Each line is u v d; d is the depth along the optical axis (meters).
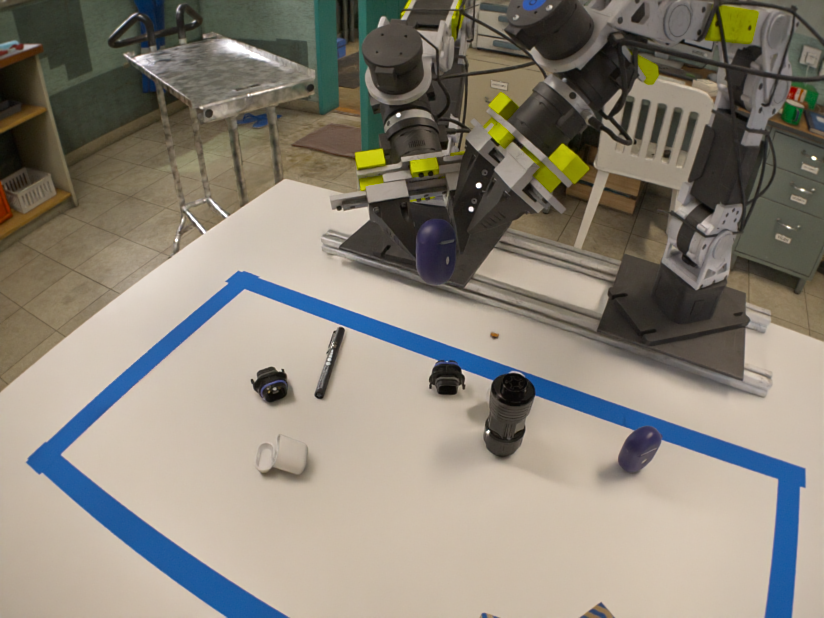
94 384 0.733
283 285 0.916
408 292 0.908
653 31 0.441
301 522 0.592
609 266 0.928
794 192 1.992
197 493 0.612
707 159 0.668
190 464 0.642
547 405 0.730
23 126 2.545
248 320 0.847
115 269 2.266
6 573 0.500
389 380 0.760
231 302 0.880
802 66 2.127
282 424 0.697
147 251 2.372
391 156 0.608
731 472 0.640
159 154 3.187
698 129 1.821
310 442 0.677
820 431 0.683
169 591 0.515
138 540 0.557
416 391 0.746
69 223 2.573
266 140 3.310
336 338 0.803
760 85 0.557
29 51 2.083
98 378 0.742
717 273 0.750
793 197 2.003
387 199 0.574
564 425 0.704
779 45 0.516
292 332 0.829
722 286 0.758
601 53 0.460
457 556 0.566
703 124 1.798
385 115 0.615
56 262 2.308
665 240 2.536
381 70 0.529
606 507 0.610
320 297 0.894
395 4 2.350
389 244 0.930
